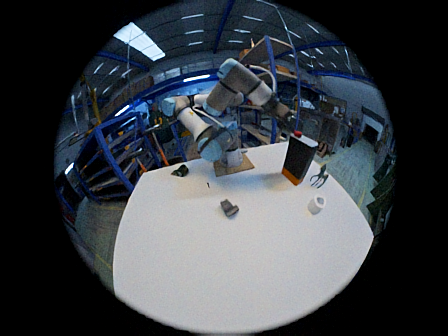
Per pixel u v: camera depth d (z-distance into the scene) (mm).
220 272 148
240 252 193
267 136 1263
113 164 663
